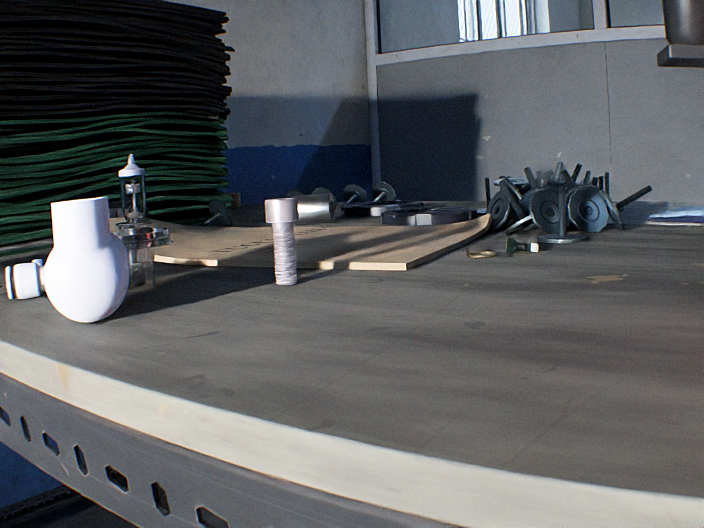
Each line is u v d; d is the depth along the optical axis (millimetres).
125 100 724
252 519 176
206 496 185
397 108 2694
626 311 265
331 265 412
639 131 2219
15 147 591
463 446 147
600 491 123
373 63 2716
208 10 839
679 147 2155
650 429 148
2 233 602
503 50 2427
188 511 192
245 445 172
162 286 375
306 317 283
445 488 141
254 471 174
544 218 531
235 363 219
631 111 2222
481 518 137
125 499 212
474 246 486
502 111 2468
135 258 361
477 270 382
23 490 1435
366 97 2743
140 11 722
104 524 1450
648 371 189
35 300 344
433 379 195
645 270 355
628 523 120
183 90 805
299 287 354
